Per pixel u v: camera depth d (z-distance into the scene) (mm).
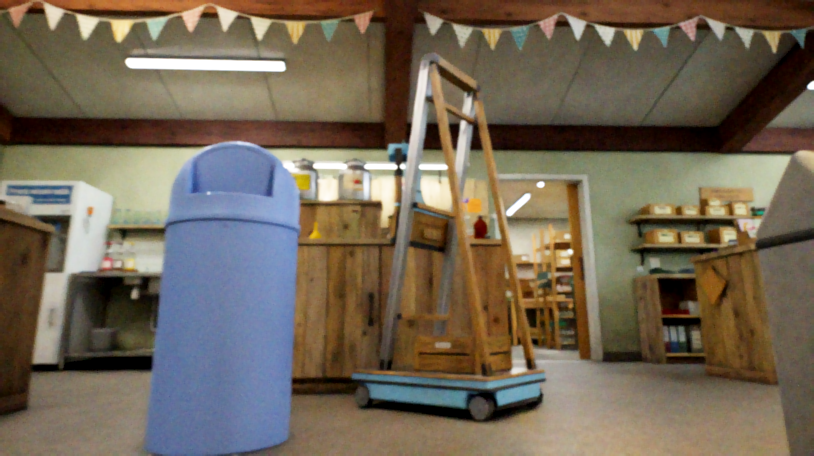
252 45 4926
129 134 5844
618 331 5717
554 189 9060
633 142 6138
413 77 5358
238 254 1711
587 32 4862
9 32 4730
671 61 5227
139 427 2033
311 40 4883
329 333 3028
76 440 1804
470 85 2885
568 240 8479
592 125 6157
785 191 1472
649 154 6190
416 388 2291
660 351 5289
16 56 4996
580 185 6118
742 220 3771
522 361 5623
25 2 4193
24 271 2526
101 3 4225
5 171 5753
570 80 5447
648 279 5535
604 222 5979
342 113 5864
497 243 3187
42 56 5003
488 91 5576
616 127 6168
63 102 5610
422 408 2444
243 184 1870
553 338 8450
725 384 3421
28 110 5717
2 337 2383
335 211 3541
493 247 3189
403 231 2542
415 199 2865
